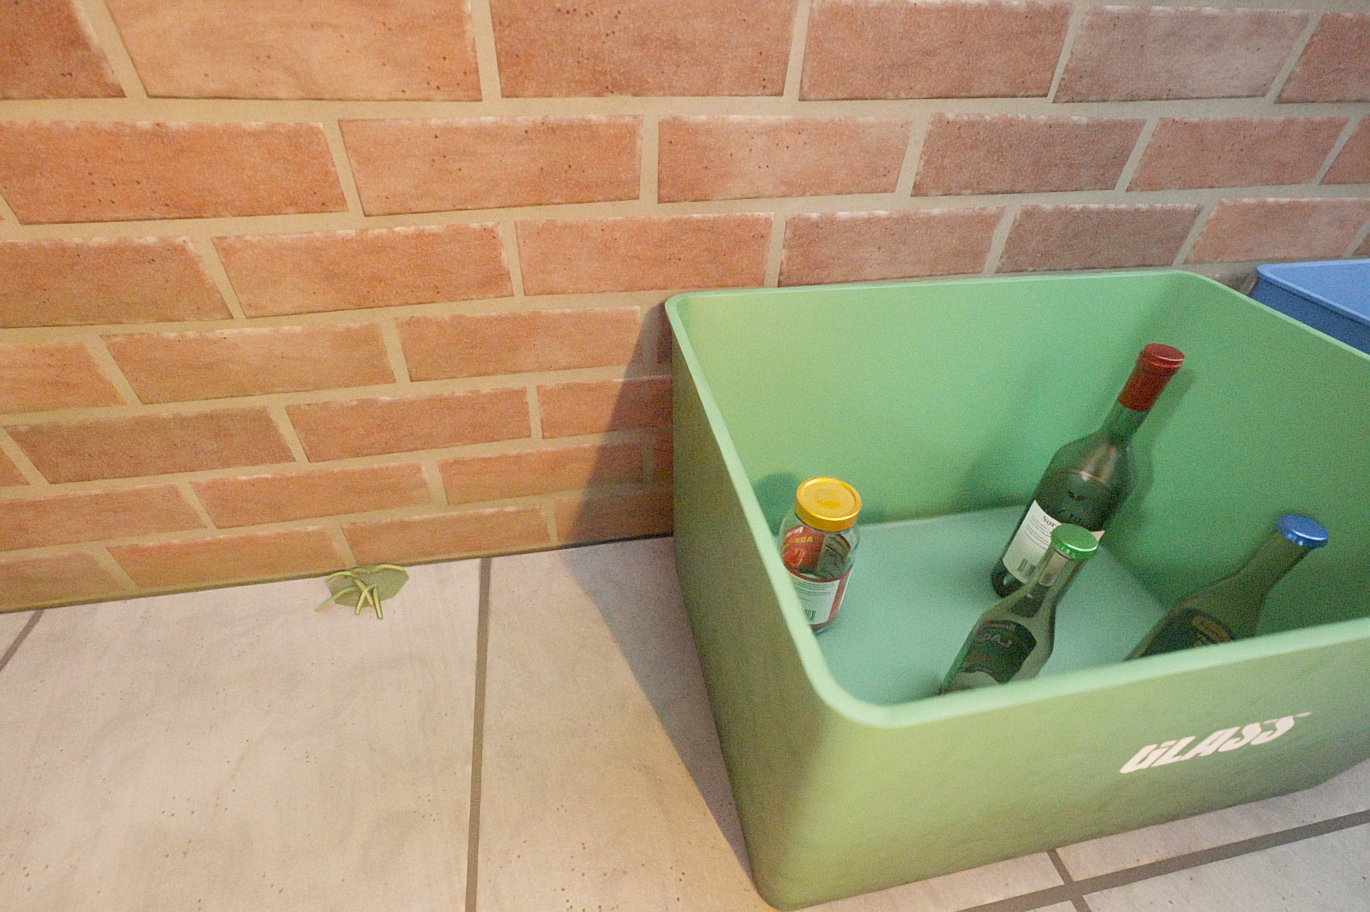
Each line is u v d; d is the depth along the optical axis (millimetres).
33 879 456
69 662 592
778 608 313
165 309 477
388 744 543
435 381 566
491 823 497
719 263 545
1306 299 592
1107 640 645
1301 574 544
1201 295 609
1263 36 508
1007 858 477
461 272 506
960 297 585
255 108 411
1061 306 614
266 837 482
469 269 506
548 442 635
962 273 599
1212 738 365
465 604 662
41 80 379
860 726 245
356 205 461
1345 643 282
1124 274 608
